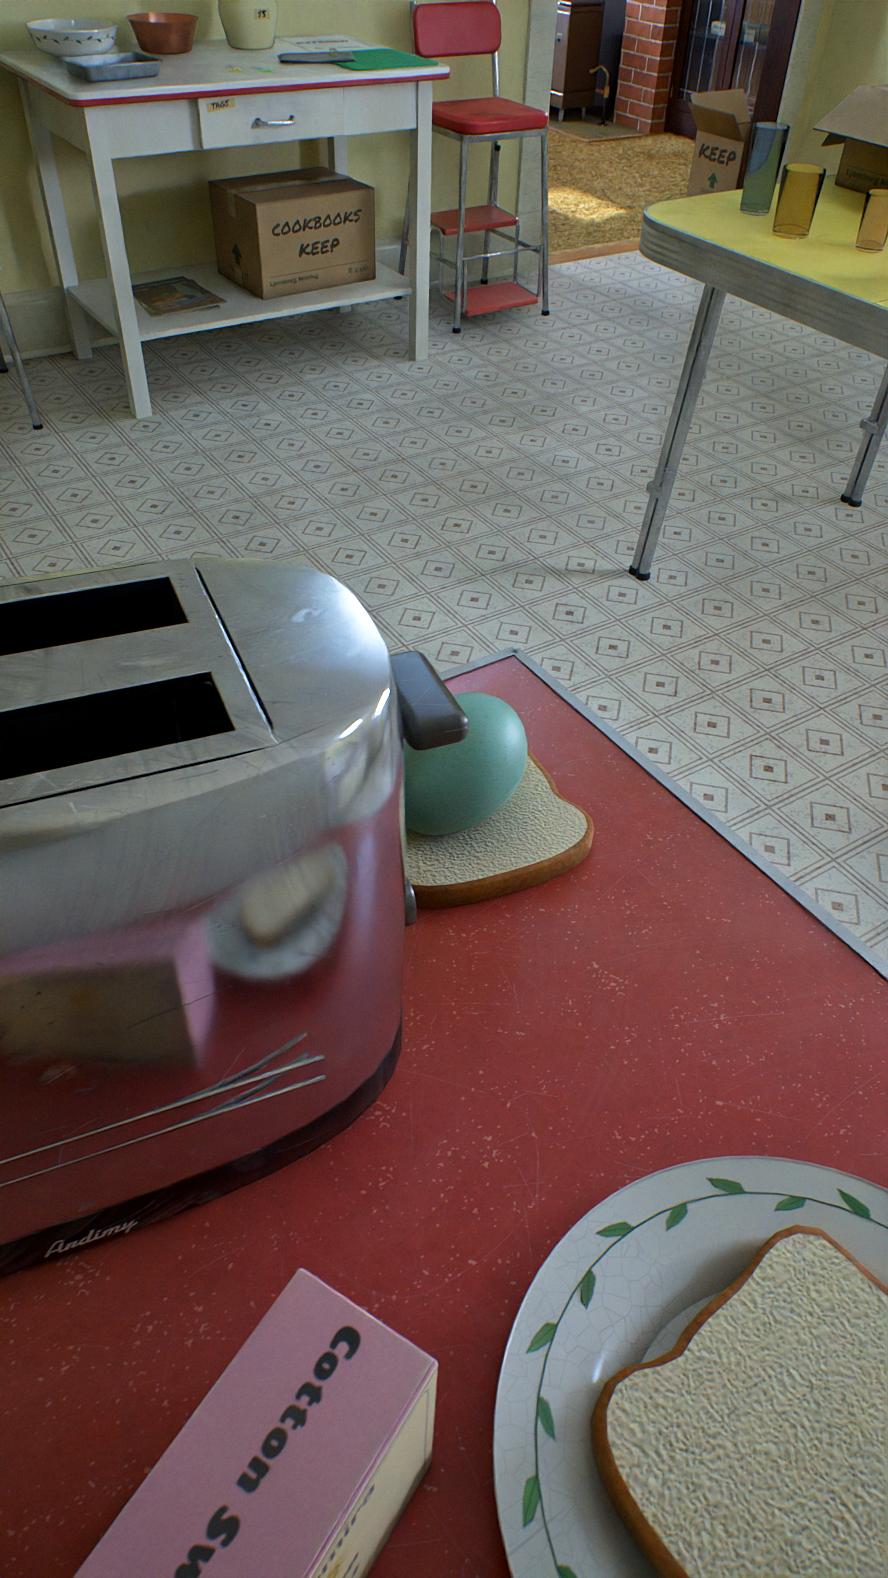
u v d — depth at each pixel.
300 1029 0.343
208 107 2.643
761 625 2.337
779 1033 0.451
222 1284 0.367
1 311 2.765
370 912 0.339
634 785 0.566
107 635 0.362
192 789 0.283
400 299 3.854
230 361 3.366
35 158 2.975
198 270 3.345
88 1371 0.345
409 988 0.463
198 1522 0.244
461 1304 0.365
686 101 5.932
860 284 1.705
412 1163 0.402
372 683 0.319
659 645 2.267
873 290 1.685
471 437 3.006
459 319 3.594
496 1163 0.403
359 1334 0.276
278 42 3.091
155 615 0.365
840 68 4.297
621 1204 0.375
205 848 0.285
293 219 3.068
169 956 0.295
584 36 6.017
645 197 5.067
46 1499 0.319
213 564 0.365
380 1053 0.398
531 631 2.290
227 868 0.291
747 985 0.470
